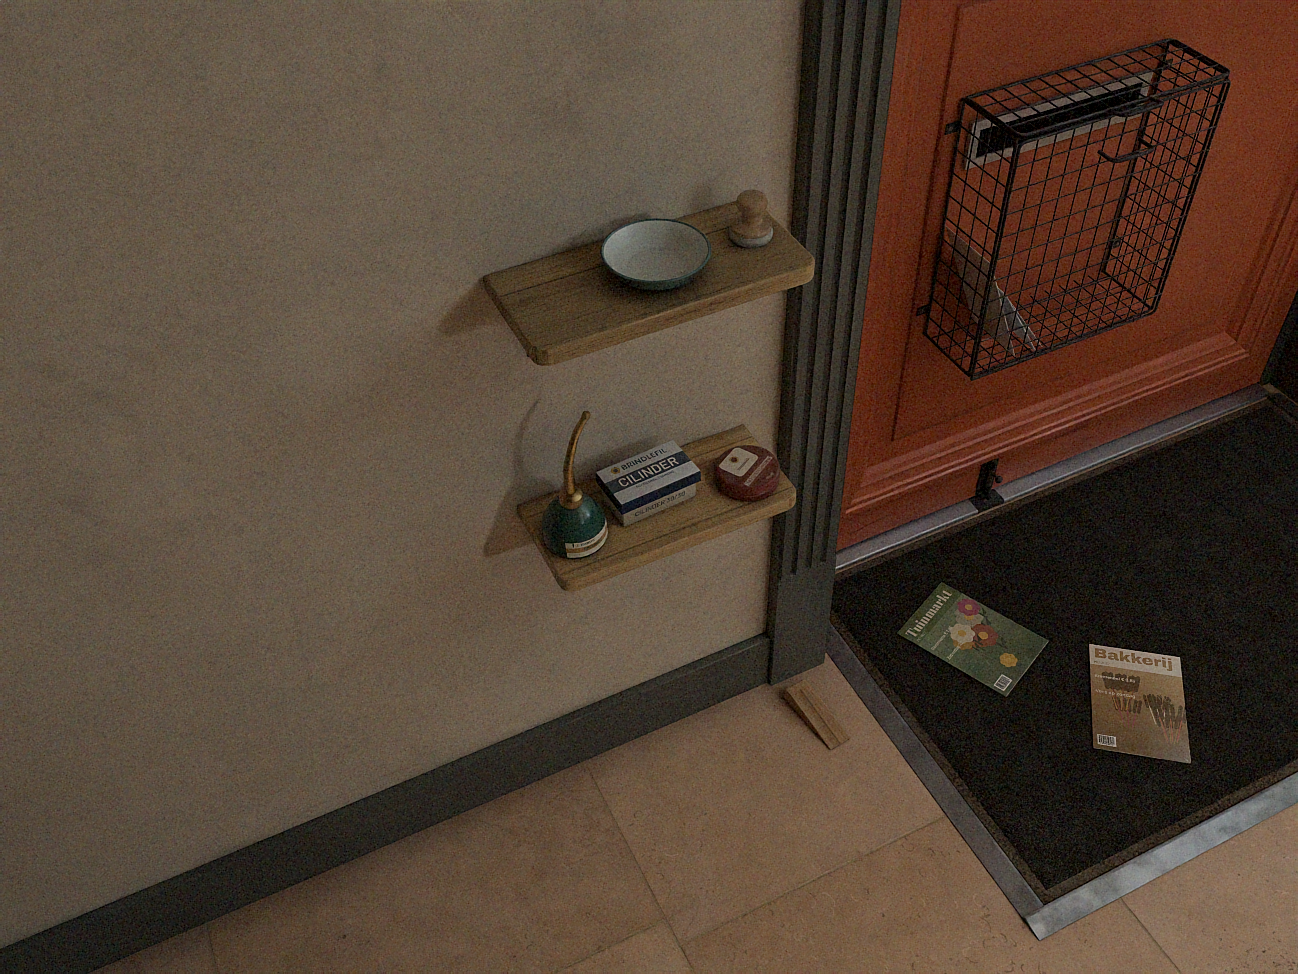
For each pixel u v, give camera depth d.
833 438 1.727
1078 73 1.763
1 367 1.138
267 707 1.596
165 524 1.336
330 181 1.165
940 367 2.060
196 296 1.179
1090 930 1.767
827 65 1.302
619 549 1.500
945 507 2.343
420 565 1.553
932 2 1.574
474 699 1.781
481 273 1.309
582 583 1.477
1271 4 1.849
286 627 1.518
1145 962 1.733
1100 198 1.963
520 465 1.518
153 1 0.996
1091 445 2.427
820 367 1.609
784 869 1.846
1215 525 2.297
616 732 1.973
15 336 1.125
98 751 1.512
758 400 1.637
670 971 1.742
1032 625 2.143
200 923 1.804
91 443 1.231
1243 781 1.919
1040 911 1.780
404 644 1.636
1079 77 1.769
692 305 1.266
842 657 2.110
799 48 1.304
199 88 1.056
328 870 1.865
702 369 1.552
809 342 1.576
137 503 1.302
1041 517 2.323
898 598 2.193
